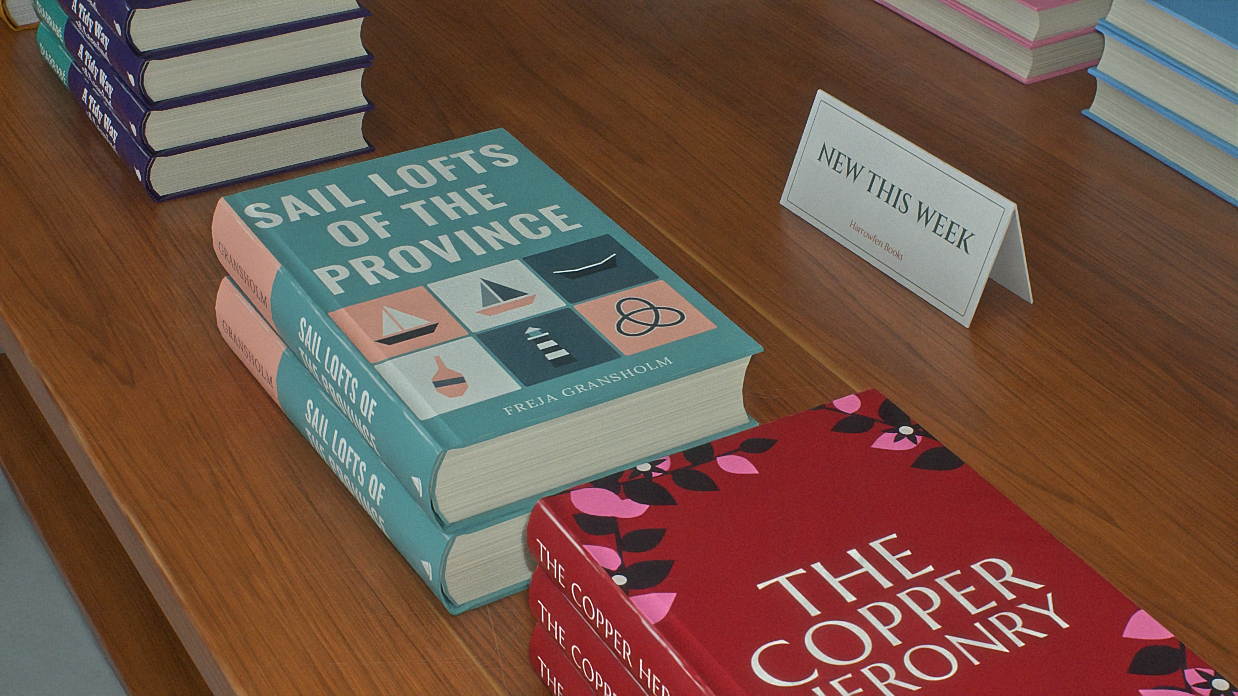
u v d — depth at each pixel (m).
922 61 1.313
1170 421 0.967
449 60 1.307
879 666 0.674
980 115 1.247
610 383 0.835
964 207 1.037
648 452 0.860
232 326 0.979
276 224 0.946
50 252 1.092
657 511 0.745
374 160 1.002
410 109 1.245
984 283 1.026
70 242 1.101
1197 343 1.026
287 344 0.928
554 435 0.826
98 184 1.158
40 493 1.831
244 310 0.968
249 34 1.117
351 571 0.864
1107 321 1.043
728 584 0.710
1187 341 1.028
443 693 0.800
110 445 0.941
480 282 0.903
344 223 0.947
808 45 1.333
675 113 1.244
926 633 0.689
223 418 0.960
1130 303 1.059
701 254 1.097
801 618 0.695
